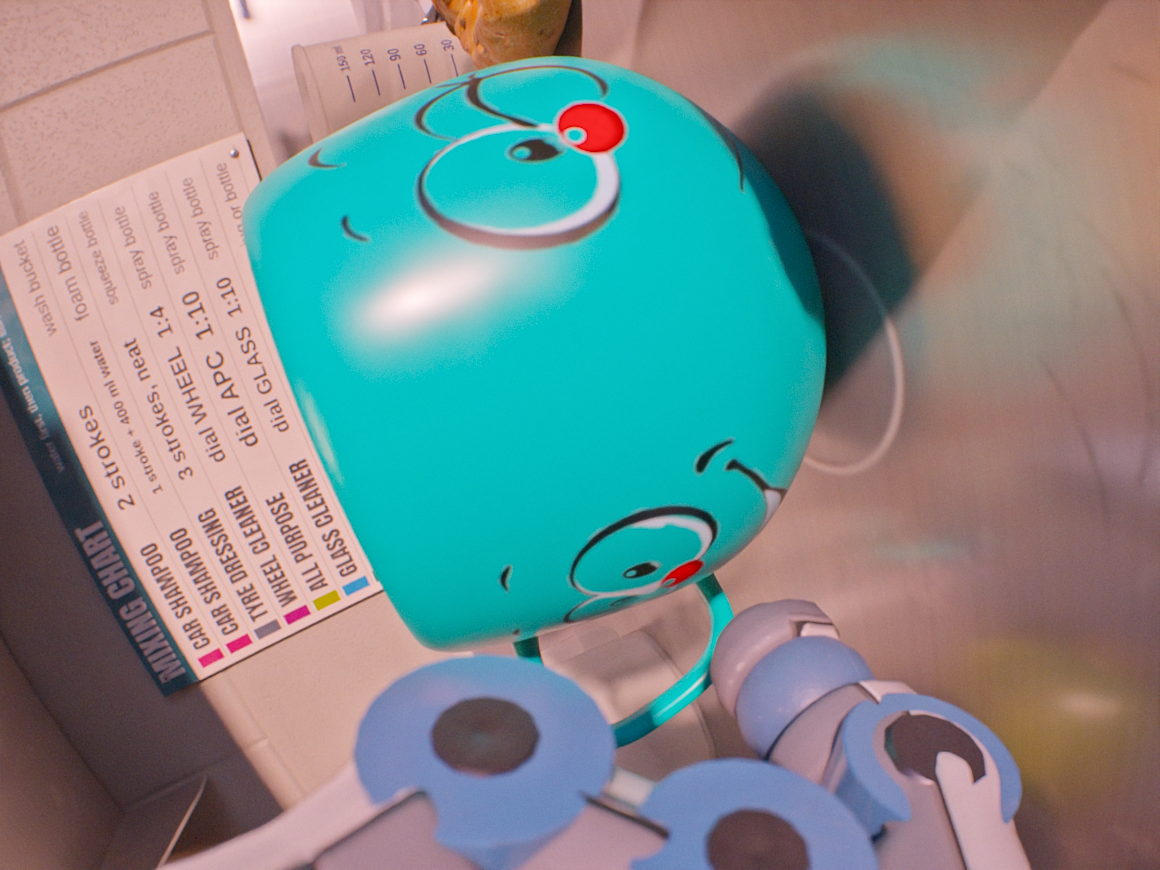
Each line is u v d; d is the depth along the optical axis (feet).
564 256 0.273
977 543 0.425
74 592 1.426
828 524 0.581
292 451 1.627
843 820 0.174
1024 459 0.359
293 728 1.809
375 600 1.851
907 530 0.487
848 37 0.313
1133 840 0.381
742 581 0.798
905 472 0.461
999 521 0.398
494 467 0.292
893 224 0.363
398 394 0.267
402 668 1.934
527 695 0.195
